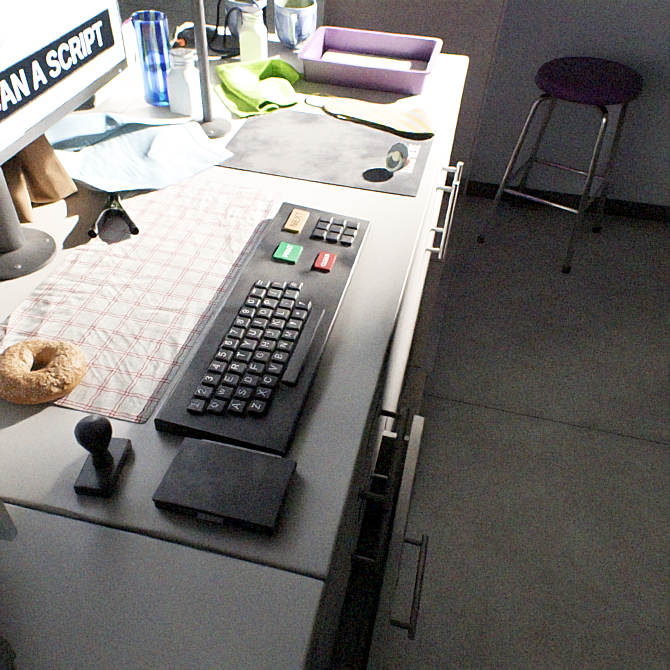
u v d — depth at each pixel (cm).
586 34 237.8
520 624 148.0
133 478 60.6
